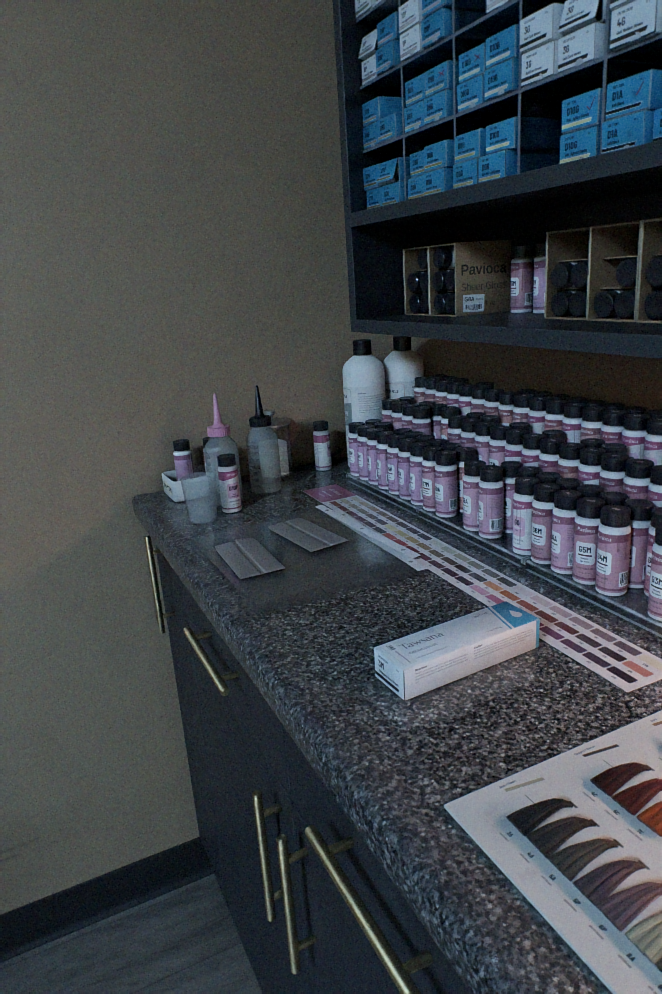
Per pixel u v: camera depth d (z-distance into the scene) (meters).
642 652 0.679
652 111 0.646
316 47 1.261
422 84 0.942
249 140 1.250
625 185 0.764
